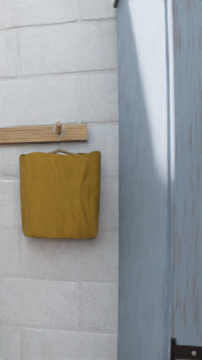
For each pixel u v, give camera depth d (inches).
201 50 17.94
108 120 38.22
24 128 39.58
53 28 39.37
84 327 39.39
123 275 34.53
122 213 35.24
